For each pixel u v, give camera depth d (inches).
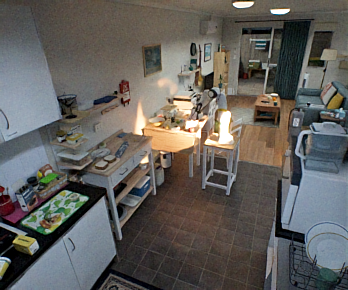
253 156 161.65
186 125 123.88
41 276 56.32
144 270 87.16
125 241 99.50
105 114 104.19
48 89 61.74
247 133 196.79
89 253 72.36
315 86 267.87
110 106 106.58
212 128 192.38
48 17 71.66
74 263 66.64
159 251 94.53
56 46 75.87
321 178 48.51
